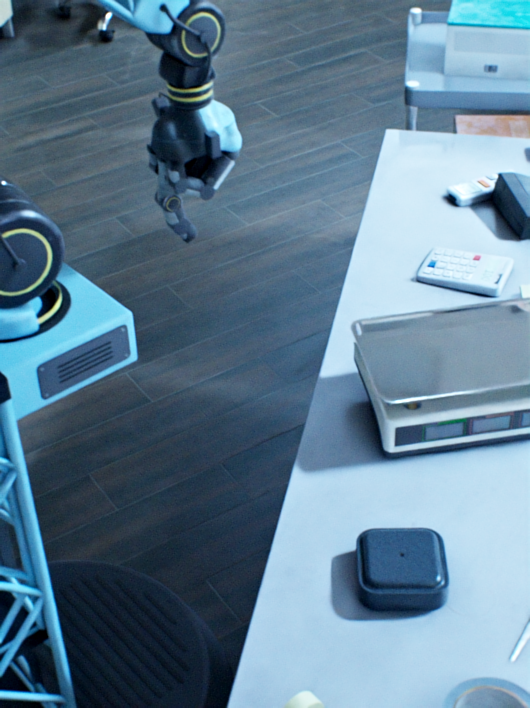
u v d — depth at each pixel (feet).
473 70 8.196
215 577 8.213
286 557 4.836
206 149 4.937
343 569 4.774
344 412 5.574
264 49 15.794
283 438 9.380
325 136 13.654
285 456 9.207
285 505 5.082
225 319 10.737
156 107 5.223
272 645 4.474
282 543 4.901
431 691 4.282
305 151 13.365
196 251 11.701
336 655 4.426
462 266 6.457
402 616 4.568
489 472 5.209
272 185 12.746
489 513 5.004
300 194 12.567
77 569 6.995
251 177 12.907
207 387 9.939
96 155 13.447
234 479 9.013
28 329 4.793
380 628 4.523
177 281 11.273
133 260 11.603
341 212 12.232
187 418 9.618
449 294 6.346
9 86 15.077
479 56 8.125
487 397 5.296
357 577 4.683
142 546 8.475
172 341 10.487
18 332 4.781
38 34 16.482
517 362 5.386
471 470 5.223
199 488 8.945
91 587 6.871
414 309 6.243
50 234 4.677
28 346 4.780
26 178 13.052
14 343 4.800
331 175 12.887
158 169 5.137
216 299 11.004
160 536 8.550
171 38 4.631
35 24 16.793
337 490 5.147
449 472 5.217
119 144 13.653
